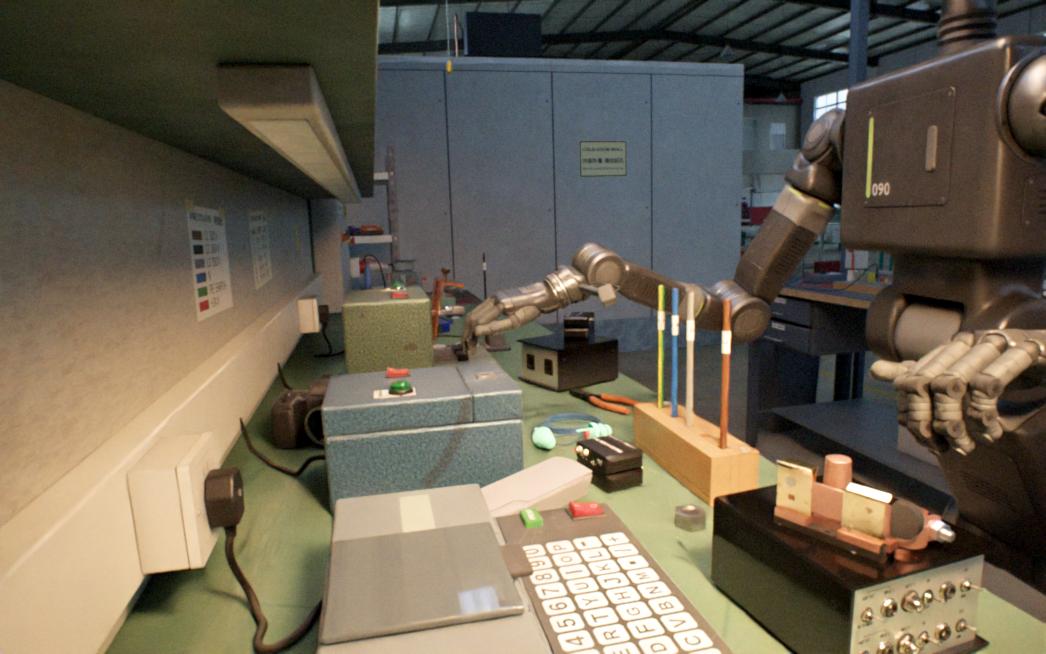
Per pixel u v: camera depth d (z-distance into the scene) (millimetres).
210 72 409
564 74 5111
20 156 416
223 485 510
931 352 478
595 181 5306
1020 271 770
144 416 581
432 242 5092
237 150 818
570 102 5157
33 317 420
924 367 457
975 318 779
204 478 513
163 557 481
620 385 1248
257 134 501
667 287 1057
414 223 5038
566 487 718
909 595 431
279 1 286
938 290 836
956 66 726
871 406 3160
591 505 599
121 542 450
